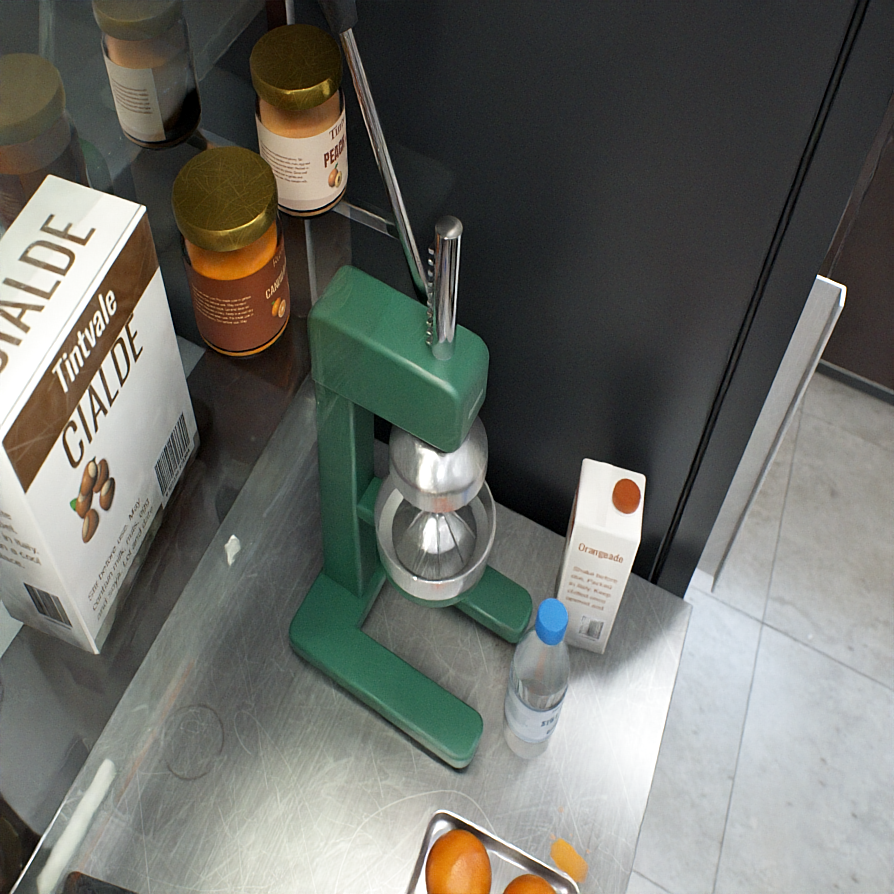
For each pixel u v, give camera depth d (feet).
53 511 1.569
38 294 1.540
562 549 3.691
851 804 6.219
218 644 3.418
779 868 5.980
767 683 6.663
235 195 2.045
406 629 3.479
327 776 3.173
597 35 2.440
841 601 7.045
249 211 2.019
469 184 2.966
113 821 3.067
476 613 3.439
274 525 3.700
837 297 2.700
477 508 3.012
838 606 7.021
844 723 6.523
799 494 7.562
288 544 3.656
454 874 2.892
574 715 3.323
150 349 1.795
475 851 2.945
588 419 3.375
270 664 3.383
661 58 2.393
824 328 2.783
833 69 2.287
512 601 3.446
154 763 3.174
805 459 7.755
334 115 2.411
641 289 2.888
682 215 2.651
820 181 2.395
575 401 3.350
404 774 3.186
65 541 1.628
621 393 3.211
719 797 6.211
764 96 2.323
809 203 2.447
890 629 6.933
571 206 2.823
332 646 3.322
